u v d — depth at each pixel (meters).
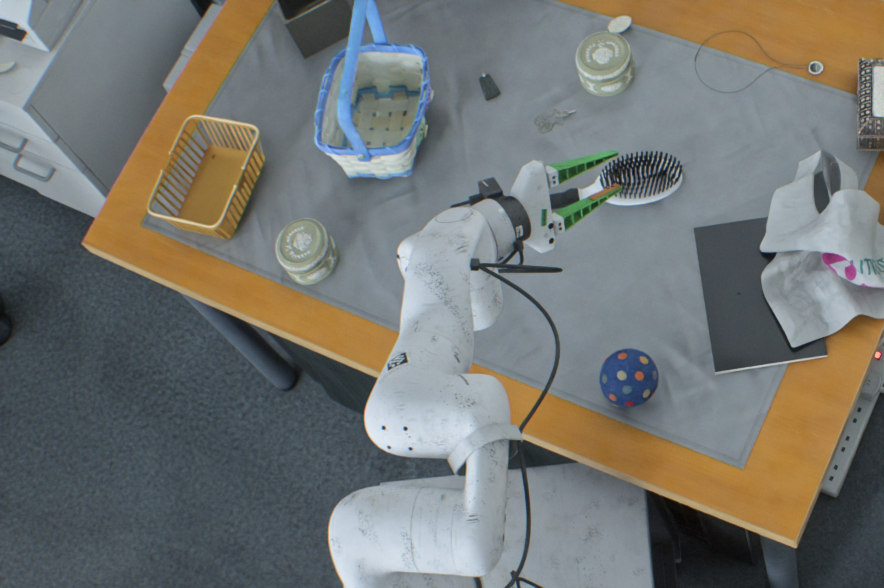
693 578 2.471
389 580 1.324
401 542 1.281
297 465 2.548
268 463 2.550
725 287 1.847
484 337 1.837
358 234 1.893
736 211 1.893
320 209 1.908
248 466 2.549
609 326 1.840
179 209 1.900
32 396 2.604
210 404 2.592
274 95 1.976
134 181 1.935
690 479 1.770
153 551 2.492
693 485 1.767
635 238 1.882
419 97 1.960
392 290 1.863
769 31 1.992
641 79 1.967
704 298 1.841
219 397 2.597
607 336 1.835
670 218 1.891
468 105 1.959
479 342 1.835
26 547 2.494
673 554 2.280
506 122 1.948
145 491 2.533
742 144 1.928
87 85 2.276
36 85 2.130
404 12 2.019
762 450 1.781
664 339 1.832
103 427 2.579
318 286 1.867
